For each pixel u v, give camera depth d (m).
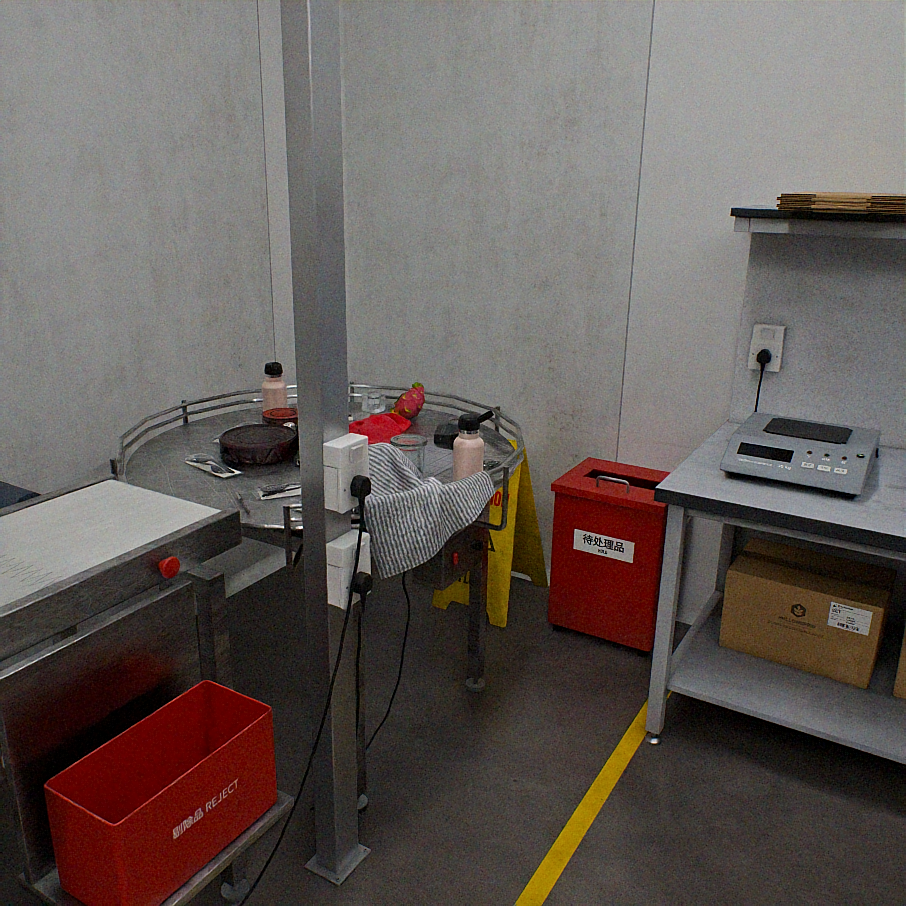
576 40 2.666
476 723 2.401
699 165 2.575
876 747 2.030
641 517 2.600
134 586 1.490
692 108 2.543
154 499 1.745
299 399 1.556
